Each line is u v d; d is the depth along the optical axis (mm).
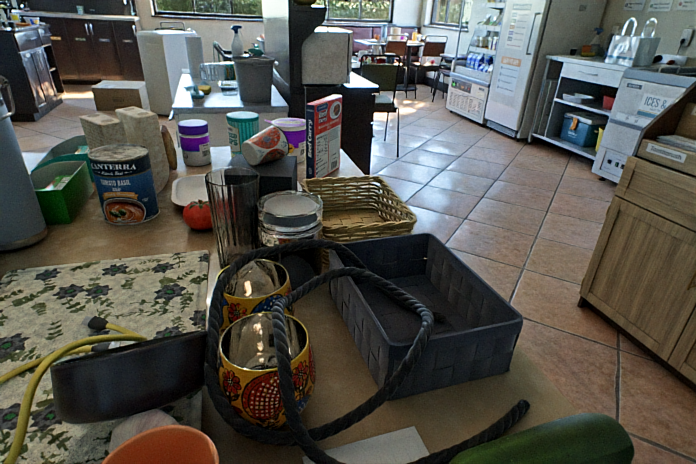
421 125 5222
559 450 337
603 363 1768
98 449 369
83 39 6323
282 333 356
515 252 2545
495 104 4876
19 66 4407
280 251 508
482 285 491
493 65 4901
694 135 1670
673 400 1619
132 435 315
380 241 574
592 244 2667
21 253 645
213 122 2162
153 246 676
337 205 804
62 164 823
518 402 420
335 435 391
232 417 350
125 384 323
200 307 539
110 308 532
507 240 2675
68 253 649
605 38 4310
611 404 1588
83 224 732
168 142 923
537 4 4146
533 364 479
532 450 338
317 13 2149
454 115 5764
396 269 607
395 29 7030
